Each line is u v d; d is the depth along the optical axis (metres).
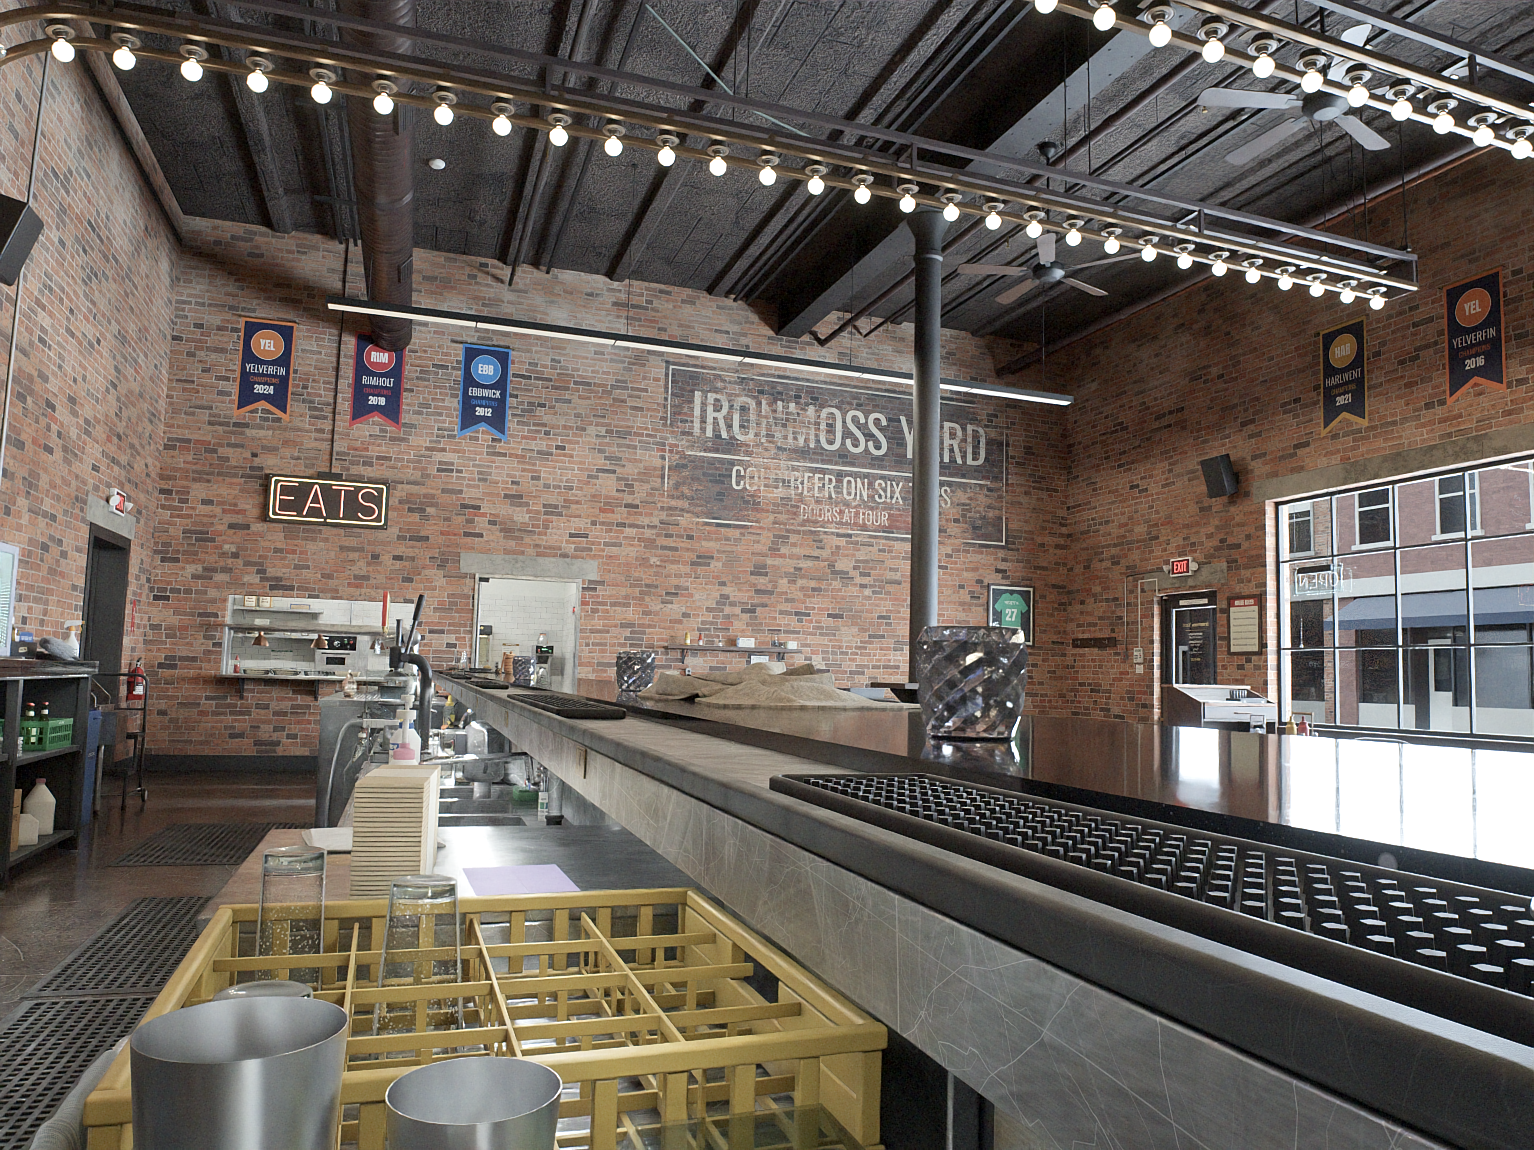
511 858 1.463
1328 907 0.222
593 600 11.407
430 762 2.529
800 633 12.200
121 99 7.985
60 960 3.610
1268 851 0.293
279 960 0.917
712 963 1.071
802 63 7.496
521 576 11.154
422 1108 0.520
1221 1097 0.162
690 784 0.476
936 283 8.894
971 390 10.101
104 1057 0.896
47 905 4.391
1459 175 8.481
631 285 11.819
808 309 11.454
